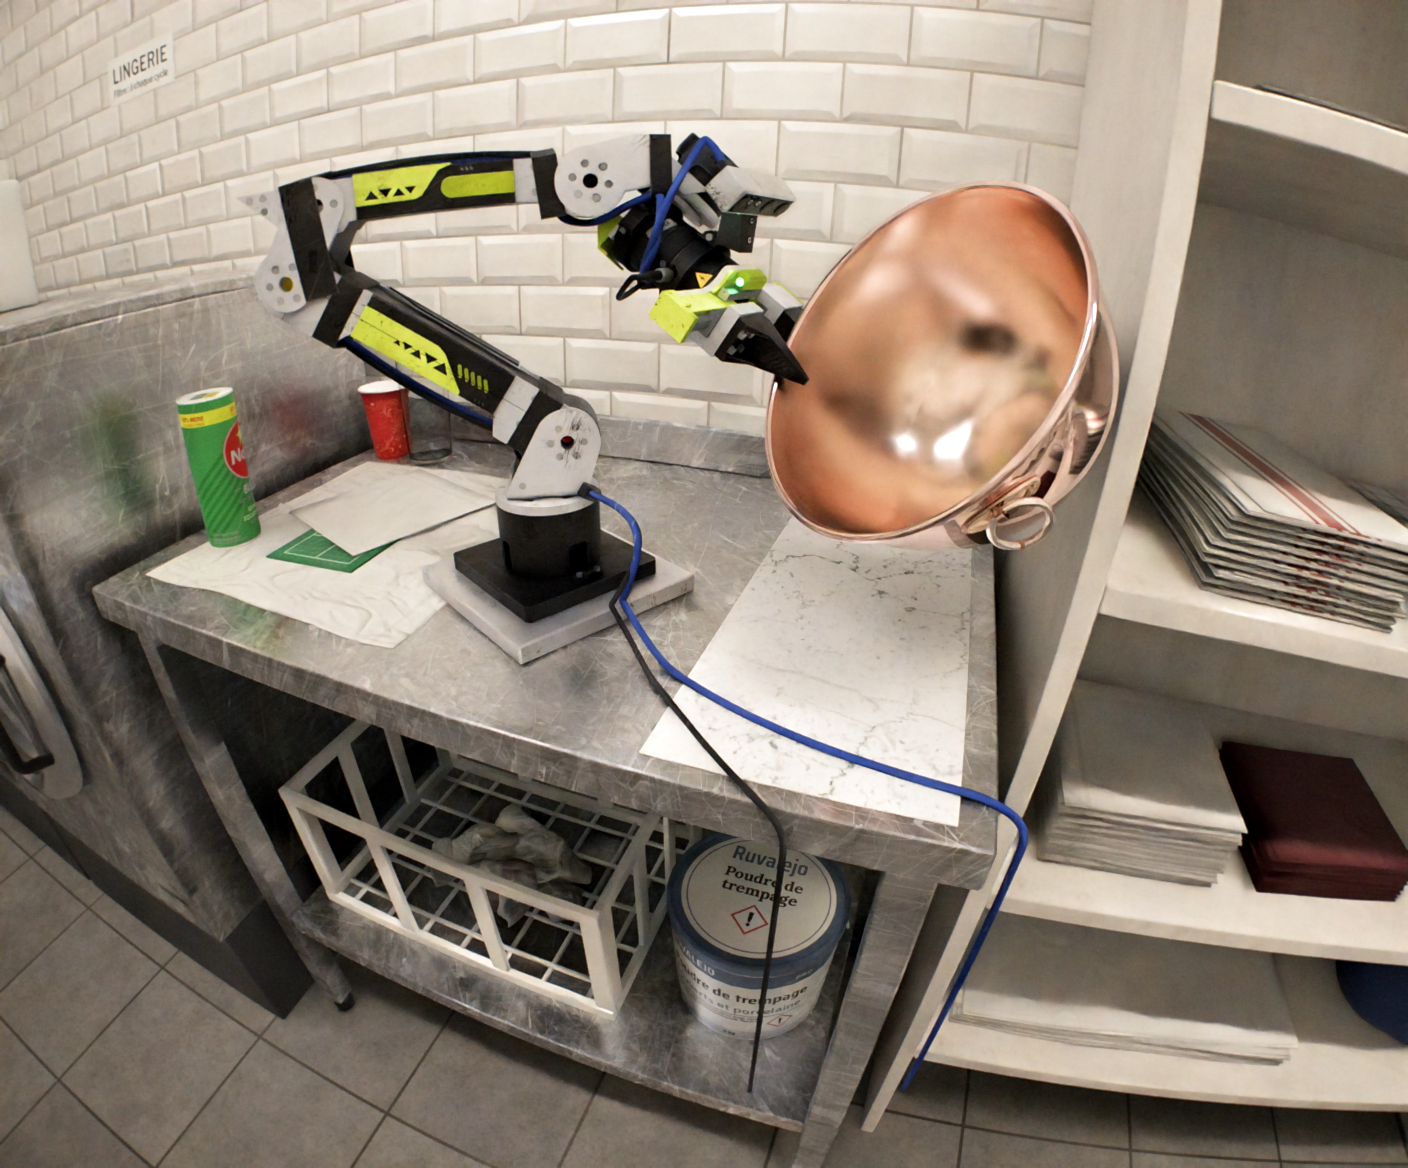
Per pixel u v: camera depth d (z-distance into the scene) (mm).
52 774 708
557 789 1195
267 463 884
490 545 669
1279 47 535
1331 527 418
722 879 842
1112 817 626
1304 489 493
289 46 838
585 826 1154
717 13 705
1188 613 462
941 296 513
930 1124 980
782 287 596
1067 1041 805
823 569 733
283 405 888
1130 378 405
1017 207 398
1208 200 621
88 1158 710
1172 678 931
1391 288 611
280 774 999
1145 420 413
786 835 451
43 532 576
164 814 782
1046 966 867
